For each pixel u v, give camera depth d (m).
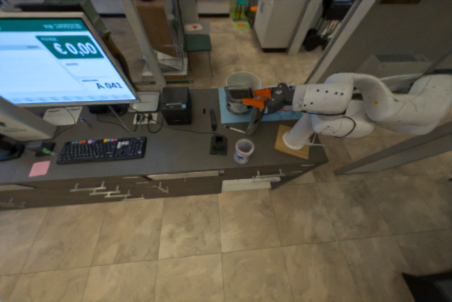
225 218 1.475
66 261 1.279
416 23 1.548
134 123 0.857
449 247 1.410
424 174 1.763
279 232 1.430
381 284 1.265
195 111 0.925
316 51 2.975
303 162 0.778
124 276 1.242
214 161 0.767
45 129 0.774
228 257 1.324
